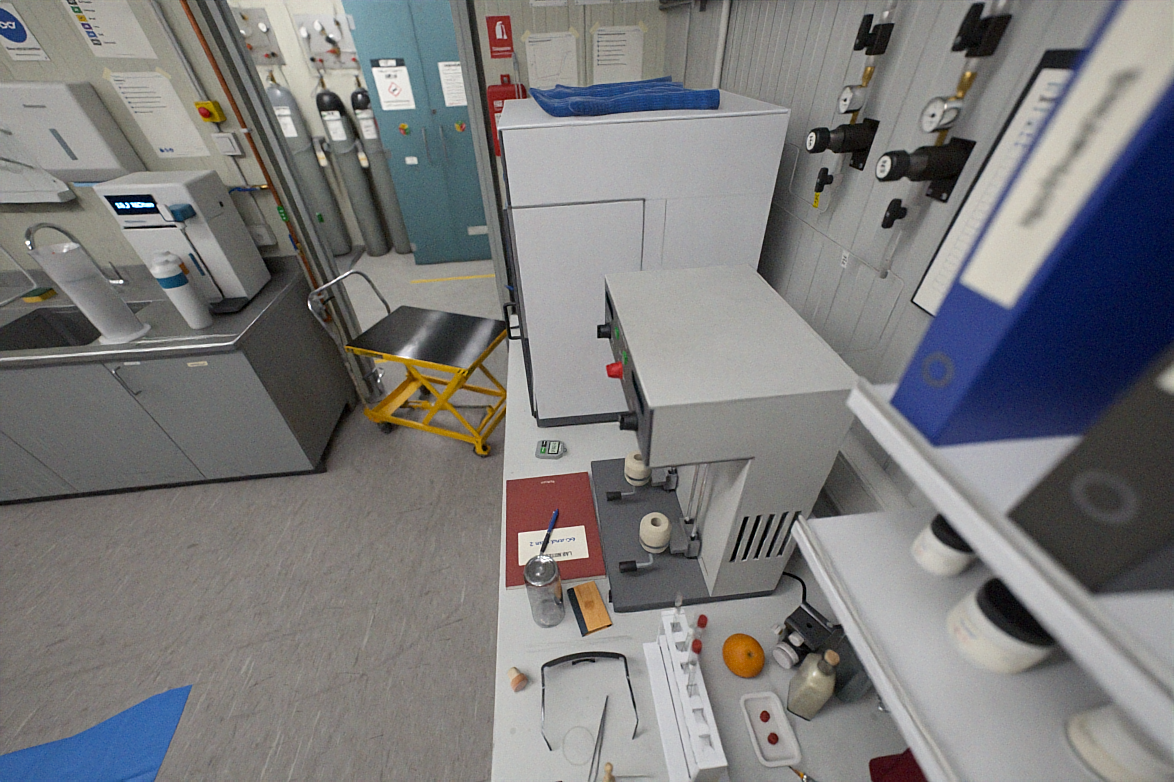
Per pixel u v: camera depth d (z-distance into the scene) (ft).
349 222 16.115
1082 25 1.678
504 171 2.956
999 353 1.031
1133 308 0.985
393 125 12.682
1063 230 0.874
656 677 2.673
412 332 7.709
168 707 5.311
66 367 6.080
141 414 6.654
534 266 3.386
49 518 7.542
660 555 3.216
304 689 5.371
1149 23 0.753
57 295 7.323
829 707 2.563
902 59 2.414
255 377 6.441
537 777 2.368
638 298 2.598
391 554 6.729
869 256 2.764
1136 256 0.905
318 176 14.311
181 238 6.239
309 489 7.772
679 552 3.061
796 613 2.640
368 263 15.638
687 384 1.961
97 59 5.998
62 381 6.204
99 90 6.185
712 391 1.918
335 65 13.315
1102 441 0.846
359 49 11.600
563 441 4.306
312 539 6.982
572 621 2.986
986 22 1.837
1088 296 0.954
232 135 6.496
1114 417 0.826
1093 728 1.236
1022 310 0.962
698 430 1.974
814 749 2.422
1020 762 1.284
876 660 1.467
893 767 2.334
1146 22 0.756
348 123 13.773
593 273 3.466
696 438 2.004
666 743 2.427
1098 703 1.388
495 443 8.488
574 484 3.836
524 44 6.235
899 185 2.489
